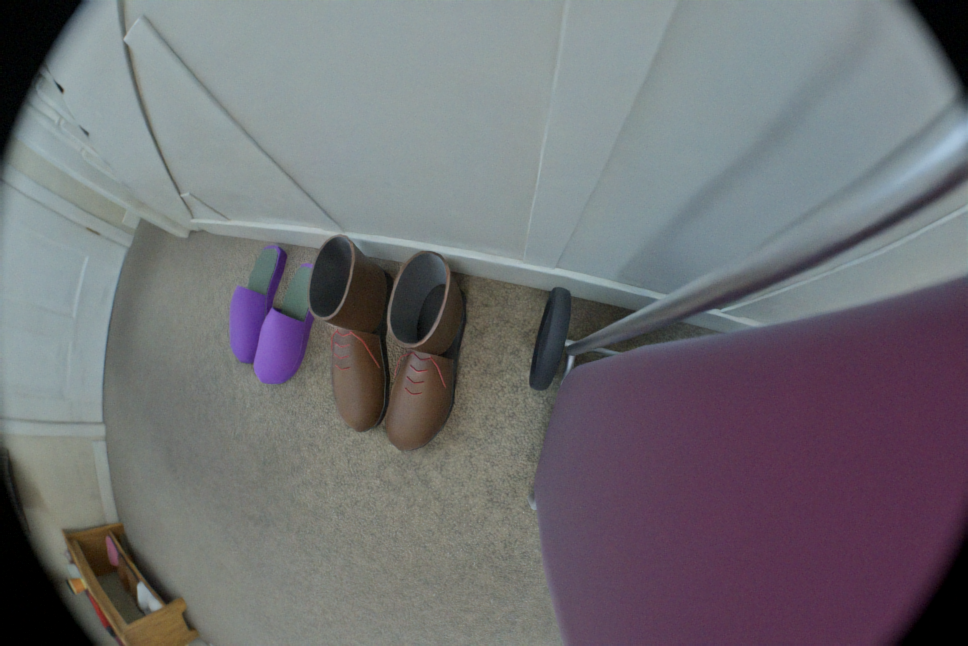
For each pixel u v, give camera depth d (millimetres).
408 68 146
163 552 379
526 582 433
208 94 135
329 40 117
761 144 124
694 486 76
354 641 385
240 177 300
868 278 165
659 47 97
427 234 426
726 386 83
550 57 126
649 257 337
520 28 110
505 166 240
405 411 434
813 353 51
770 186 153
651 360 158
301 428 496
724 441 71
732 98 106
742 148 136
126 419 480
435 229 403
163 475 452
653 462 107
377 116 194
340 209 383
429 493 474
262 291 522
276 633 364
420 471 482
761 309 359
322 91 164
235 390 509
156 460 461
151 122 140
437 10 102
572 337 522
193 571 383
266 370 462
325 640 378
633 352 203
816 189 127
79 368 353
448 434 495
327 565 435
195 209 437
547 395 505
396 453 488
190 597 344
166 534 403
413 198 326
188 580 367
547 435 365
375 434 495
